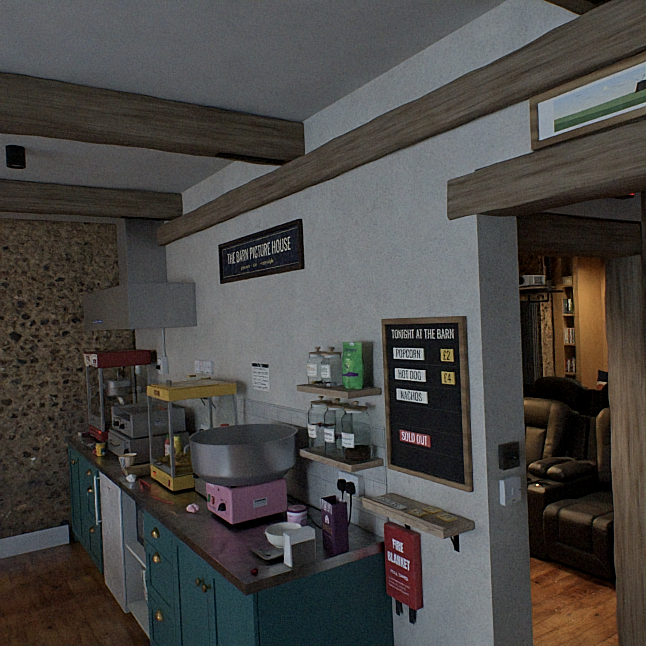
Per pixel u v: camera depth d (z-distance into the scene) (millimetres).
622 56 1468
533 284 5590
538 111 1714
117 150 3149
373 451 2454
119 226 4555
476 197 1924
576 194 1685
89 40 1936
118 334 5350
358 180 2470
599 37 1489
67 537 5056
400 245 2265
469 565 2037
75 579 4317
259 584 2075
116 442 4094
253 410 3391
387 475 2396
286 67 2208
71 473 5012
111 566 3931
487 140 1888
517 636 2027
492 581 1962
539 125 1713
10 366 4868
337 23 1895
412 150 2185
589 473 4589
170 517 2795
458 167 1998
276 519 2701
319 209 2730
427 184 2126
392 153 2280
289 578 2142
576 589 3827
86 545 4567
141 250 4480
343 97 2533
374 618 2353
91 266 5227
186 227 4003
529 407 5128
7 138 2876
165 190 4129
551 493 4271
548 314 7630
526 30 1747
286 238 2979
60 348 5081
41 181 3731
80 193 3854
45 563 4638
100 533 4142
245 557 2280
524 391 7126
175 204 4200
